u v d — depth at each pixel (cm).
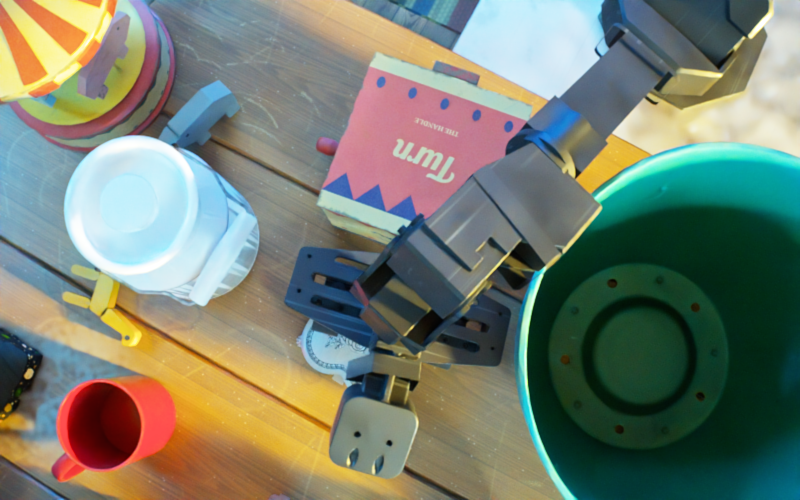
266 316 74.9
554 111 47.1
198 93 71.3
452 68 64.0
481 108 63.6
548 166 44.3
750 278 68.8
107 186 55.3
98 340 74.9
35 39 57.0
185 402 74.0
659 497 64.8
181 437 73.6
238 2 78.9
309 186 76.5
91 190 57.4
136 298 75.4
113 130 73.8
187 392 74.1
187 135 72.3
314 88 77.6
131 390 65.2
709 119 91.4
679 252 72.1
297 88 77.6
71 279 76.0
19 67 57.2
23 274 75.9
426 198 62.8
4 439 73.8
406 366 46.7
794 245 61.4
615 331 72.4
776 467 61.3
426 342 44.6
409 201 62.8
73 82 71.9
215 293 72.2
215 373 74.3
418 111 63.7
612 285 74.6
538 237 42.1
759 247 65.5
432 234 40.6
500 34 93.1
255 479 73.0
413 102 63.8
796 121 91.2
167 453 73.4
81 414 69.1
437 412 73.5
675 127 91.3
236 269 70.0
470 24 93.4
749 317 70.5
